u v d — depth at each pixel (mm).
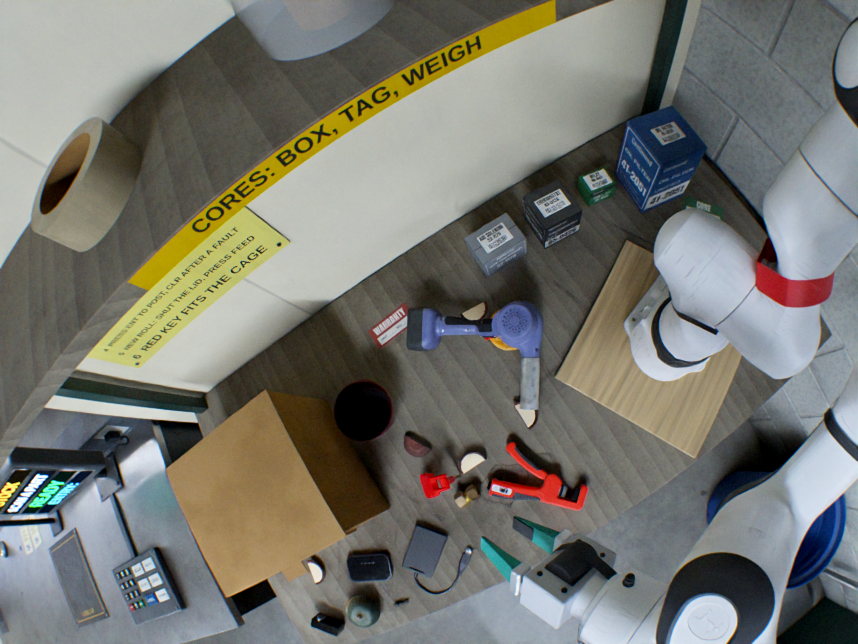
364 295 920
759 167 731
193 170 253
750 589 190
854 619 803
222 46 291
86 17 214
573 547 366
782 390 1077
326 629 738
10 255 336
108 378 689
